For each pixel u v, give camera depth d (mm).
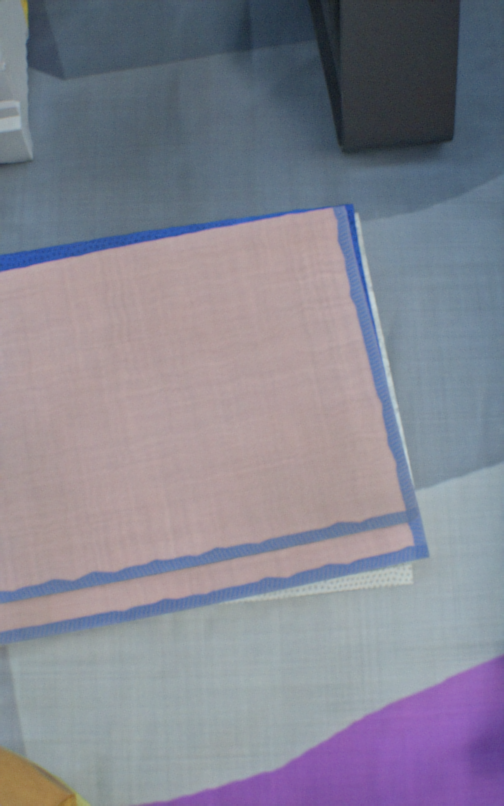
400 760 356
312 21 444
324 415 379
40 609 359
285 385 382
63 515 366
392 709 361
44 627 358
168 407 379
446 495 385
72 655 365
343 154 426
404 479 373
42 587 359
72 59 437
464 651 368
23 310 388
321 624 370
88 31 442
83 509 367
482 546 379
